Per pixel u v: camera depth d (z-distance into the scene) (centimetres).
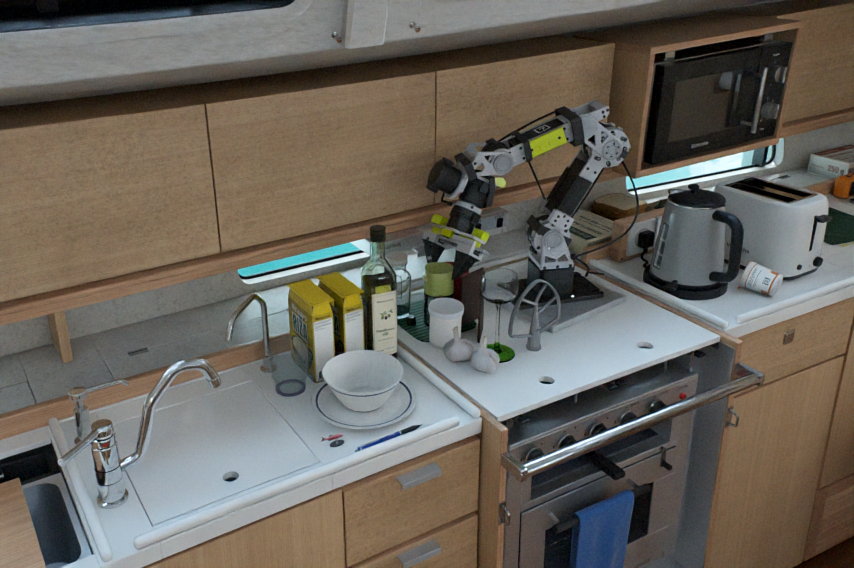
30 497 143.1
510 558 170.0
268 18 138.5
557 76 200.2
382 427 150.6
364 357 161.0
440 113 186.9
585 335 179.7
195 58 137.9
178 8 134.1
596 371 166.5
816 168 268.2
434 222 185.3
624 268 210.2
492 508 157.4
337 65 181.1
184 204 163.9
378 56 177.3
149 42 133.1
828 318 199.2
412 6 149.9
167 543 126.8
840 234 225.8
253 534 134.9
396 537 151.9
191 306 195.1
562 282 190.3
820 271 206.1
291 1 139.1
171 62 136.5
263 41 141.3
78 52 129.4
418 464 148.5
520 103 197.4
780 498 216.6
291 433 149.8
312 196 177.6
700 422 189.2
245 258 173.3
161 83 156.8
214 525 130.1
